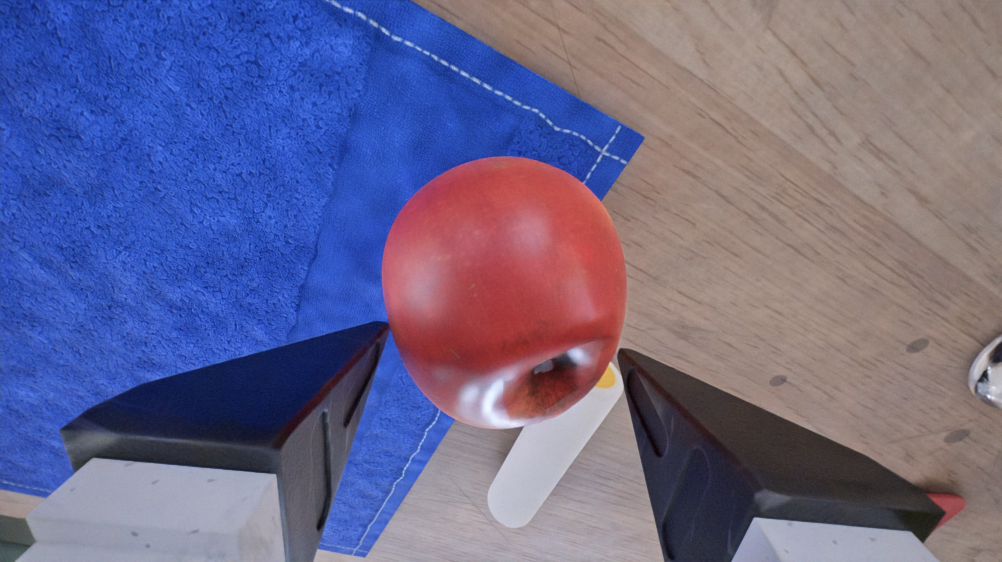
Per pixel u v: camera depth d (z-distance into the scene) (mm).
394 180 123
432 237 80
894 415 195
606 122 115
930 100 117
